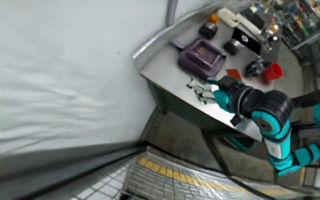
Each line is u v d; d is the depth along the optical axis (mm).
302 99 348
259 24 721
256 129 565
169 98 630
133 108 404
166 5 208
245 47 654
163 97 629
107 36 102
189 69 409
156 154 790
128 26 140
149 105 628
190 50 348
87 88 106
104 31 89
